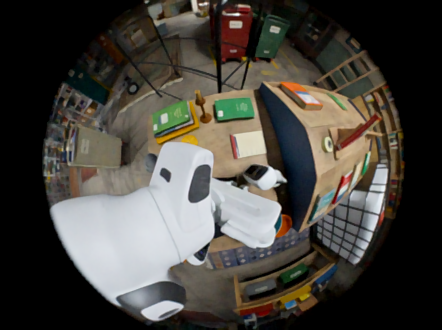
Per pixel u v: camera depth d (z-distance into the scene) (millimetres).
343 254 376
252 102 465
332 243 661
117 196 56
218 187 177
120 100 1313
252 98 467
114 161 961
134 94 1319
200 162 76
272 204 139
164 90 1324
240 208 122
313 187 271
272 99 386
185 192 69
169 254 51
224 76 1346
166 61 1372
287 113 326
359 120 327
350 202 499
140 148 1264
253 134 446
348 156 277
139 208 56
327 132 280
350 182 372
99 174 1220
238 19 482
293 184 394
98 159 678
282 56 1426
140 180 1237
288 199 439
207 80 1338
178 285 52
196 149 76
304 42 1031
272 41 839
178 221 65
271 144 454
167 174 80
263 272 1158
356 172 331
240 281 1139
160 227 55
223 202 131
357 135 150
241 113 429
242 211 116
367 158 330
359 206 368
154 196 71
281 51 1445
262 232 96
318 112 339
